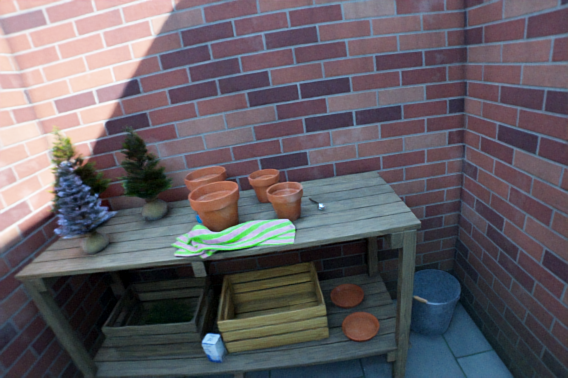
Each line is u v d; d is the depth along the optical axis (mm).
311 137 1372
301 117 1338
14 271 1077
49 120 1310
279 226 1021
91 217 1006
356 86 1288
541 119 876
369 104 1318
